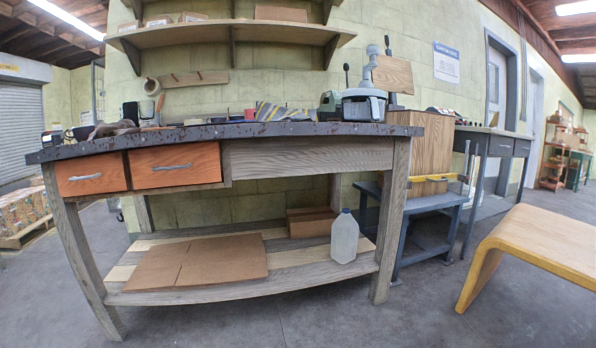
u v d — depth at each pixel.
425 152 1.088
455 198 1.123
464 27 1.580
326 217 1.243
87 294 0.580
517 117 2.157
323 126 0.638
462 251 1.269
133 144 0.497
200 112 1.229
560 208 1.909
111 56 0.951
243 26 0.968
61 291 0.819
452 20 1.524
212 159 0.604
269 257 1.028
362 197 1.430
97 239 1.489
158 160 0.558
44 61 2.888
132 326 0.767
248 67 1.236
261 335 0.838
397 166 0.805
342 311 0.973
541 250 0.547
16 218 1.112
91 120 4.654
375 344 0.775
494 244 0.700
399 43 1.455
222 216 1.439
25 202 1.259
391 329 0.840
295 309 0.995
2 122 1.895
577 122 3.548
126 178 0.545
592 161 3.520
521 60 1.971
